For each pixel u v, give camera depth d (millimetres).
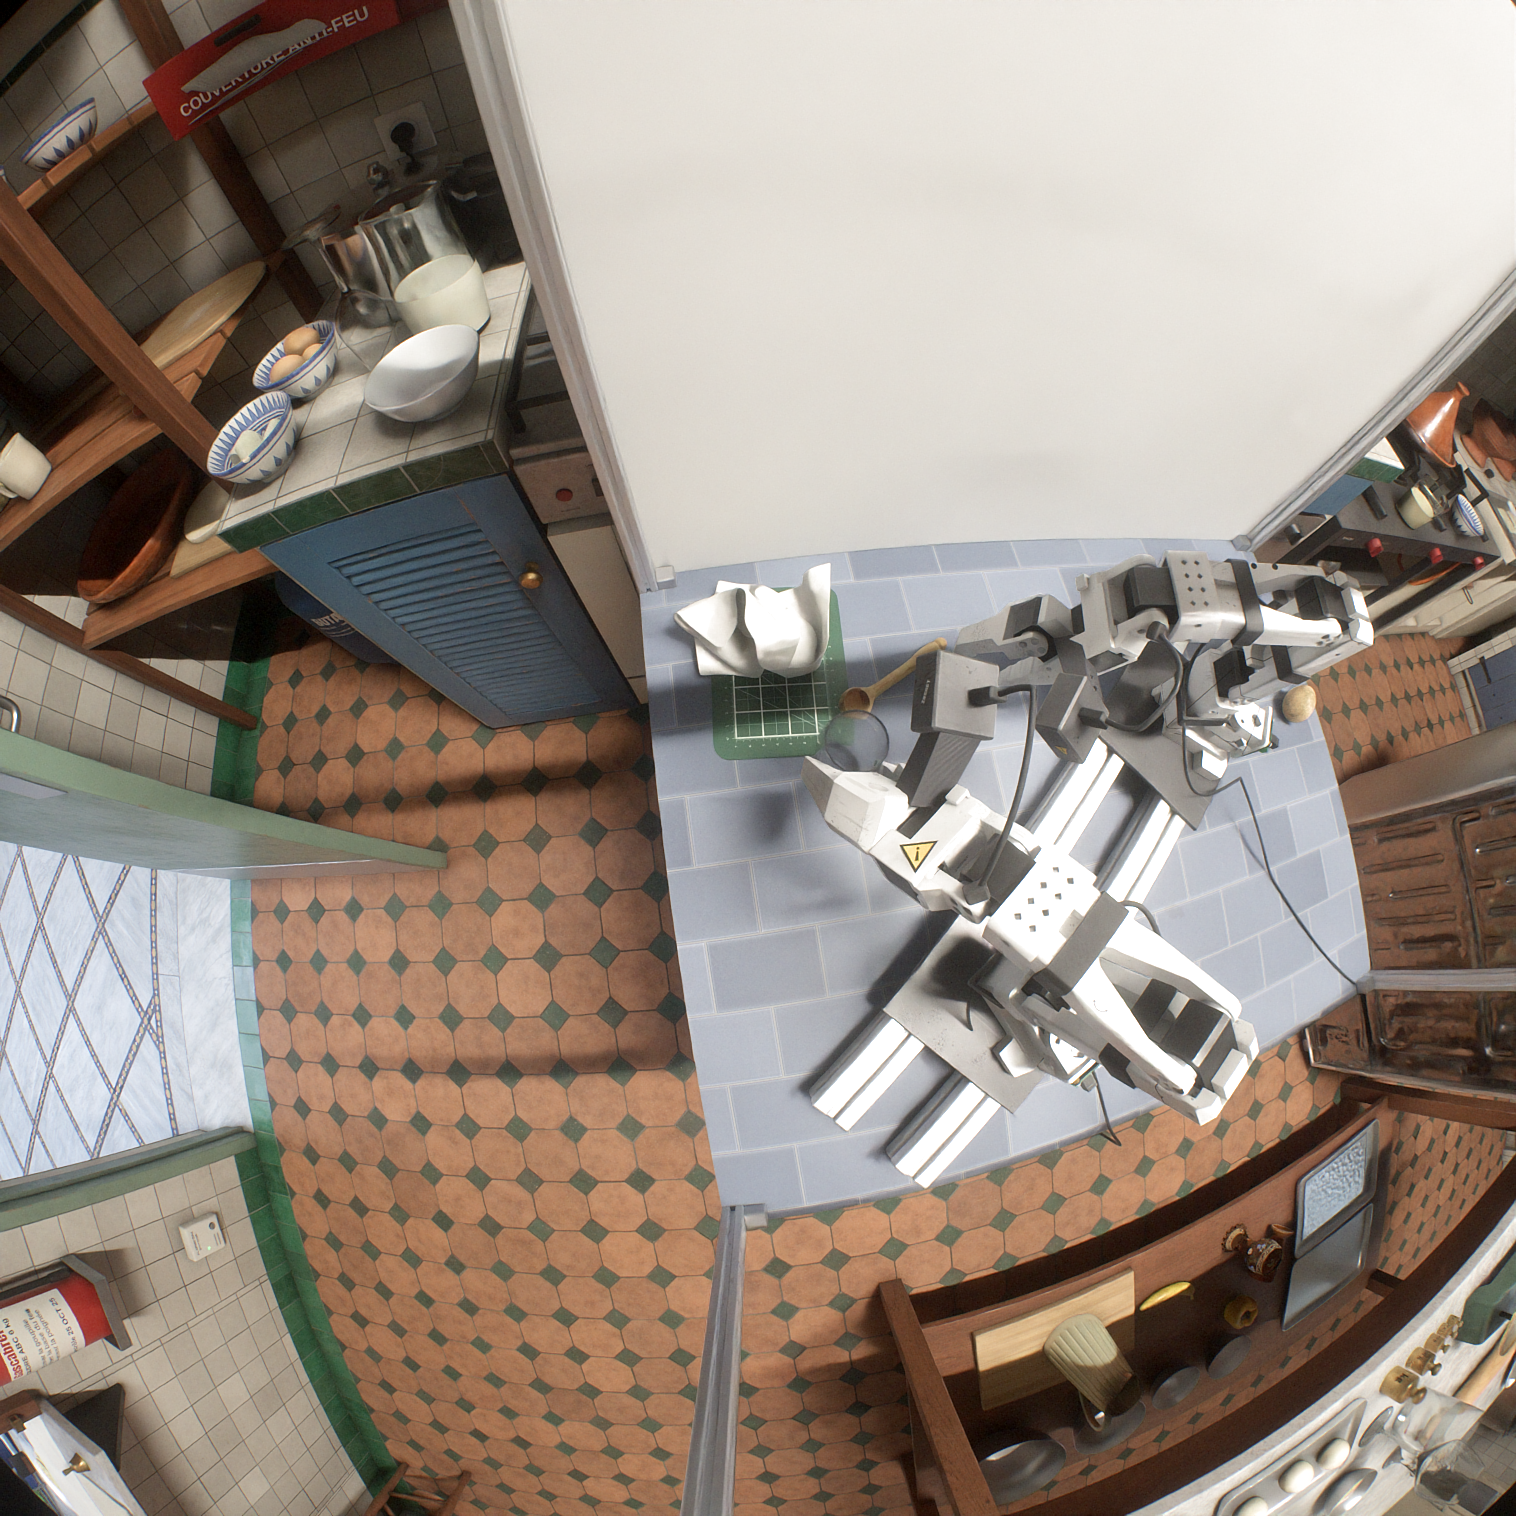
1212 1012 199
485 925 1230
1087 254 258
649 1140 1103
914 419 414
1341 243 191
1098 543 613
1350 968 466
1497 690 1249
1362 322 252
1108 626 325
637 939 1233
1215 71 115
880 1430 840
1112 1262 841
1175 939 486
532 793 1320
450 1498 579
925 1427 538
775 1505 736
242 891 1217
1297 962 473
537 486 593
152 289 468
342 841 869
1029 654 384
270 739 1344
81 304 225
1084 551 608
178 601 740
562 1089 1130
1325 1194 816
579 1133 1101
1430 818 719
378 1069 1113
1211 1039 190
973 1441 685
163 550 736
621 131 176
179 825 548
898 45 142
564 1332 930
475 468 545
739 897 498
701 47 140
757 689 548
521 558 722
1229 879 502
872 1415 860
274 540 543
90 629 728
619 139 181
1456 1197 843
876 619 575
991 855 267
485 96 132
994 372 366
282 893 1224
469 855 1274
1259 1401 313
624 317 291
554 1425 818
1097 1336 694
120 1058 1016
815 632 555
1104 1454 736
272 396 474
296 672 1404
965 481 498
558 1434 806
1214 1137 1070
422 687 1392
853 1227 1045
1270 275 240
